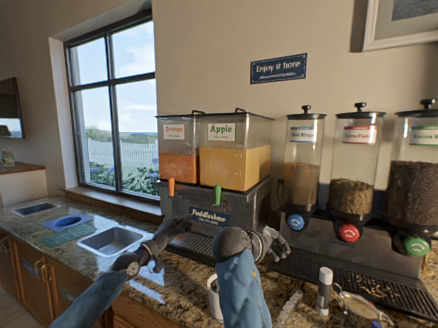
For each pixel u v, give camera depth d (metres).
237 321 0.259
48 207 1.857
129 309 0.676
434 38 0.667
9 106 2.199
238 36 1.004
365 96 0.800
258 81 0.984
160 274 0.687
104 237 1.345
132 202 1.653
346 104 0.833
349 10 0.786
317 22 0.841
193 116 0.712
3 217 1.540
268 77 0.959
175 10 1.153
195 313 0.540
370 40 0.747
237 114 0.625
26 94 2.157
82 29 1.664
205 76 1.121
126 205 1.584
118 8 1.376
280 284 0.646
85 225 1.415
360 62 0.792
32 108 2.137
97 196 1.798
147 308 0.628
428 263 0.756
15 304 1.617
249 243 0.346
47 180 2.204
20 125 2.141
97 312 0.445
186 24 1.132
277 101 0.959
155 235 0.622
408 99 0.742
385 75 0.763
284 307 0.531
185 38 1.147
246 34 0.984
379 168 0.810
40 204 1.834
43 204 1.854
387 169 0.799
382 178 0.810
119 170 1.806
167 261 0.756
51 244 1.173
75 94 1.995
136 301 0.650
